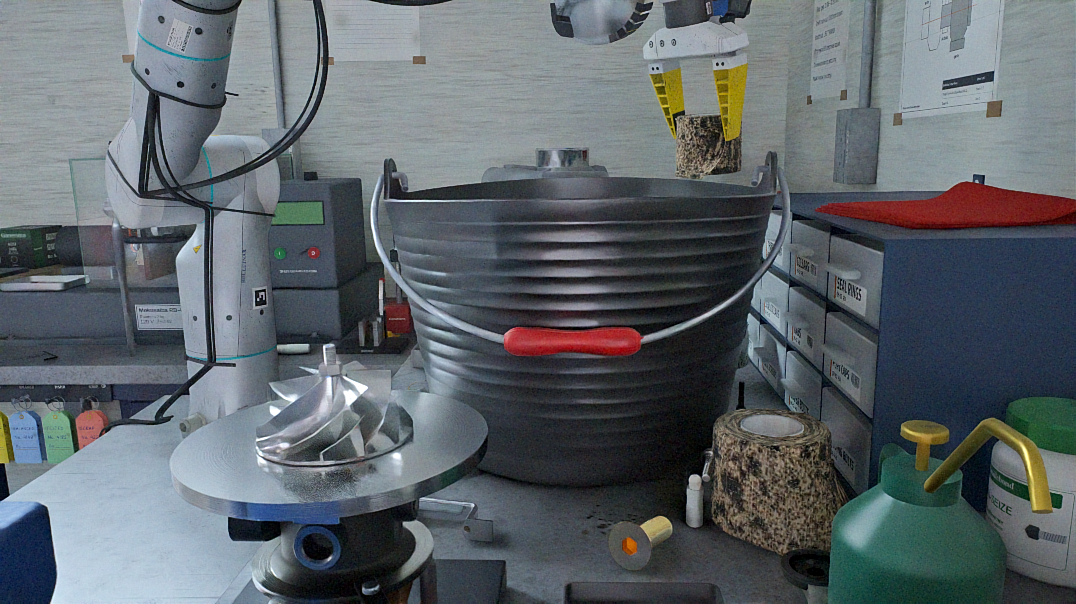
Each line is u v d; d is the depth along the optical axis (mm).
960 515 377
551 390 585
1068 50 771
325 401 377
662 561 509
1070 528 462
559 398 587
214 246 1075
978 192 704
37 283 1538
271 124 1883
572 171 1444
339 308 1504
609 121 1843
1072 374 543
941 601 363
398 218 622
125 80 1879
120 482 987
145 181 975
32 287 1539
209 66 937
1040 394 547
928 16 1075
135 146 977
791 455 509
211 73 945
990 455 557
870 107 1295
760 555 514
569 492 612
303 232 1486
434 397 447
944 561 363
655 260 554
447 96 1850
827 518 514
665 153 1852
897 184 1188
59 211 1951
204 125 985
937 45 1048
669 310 573
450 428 398
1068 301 533
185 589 744
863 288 570
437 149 1876
